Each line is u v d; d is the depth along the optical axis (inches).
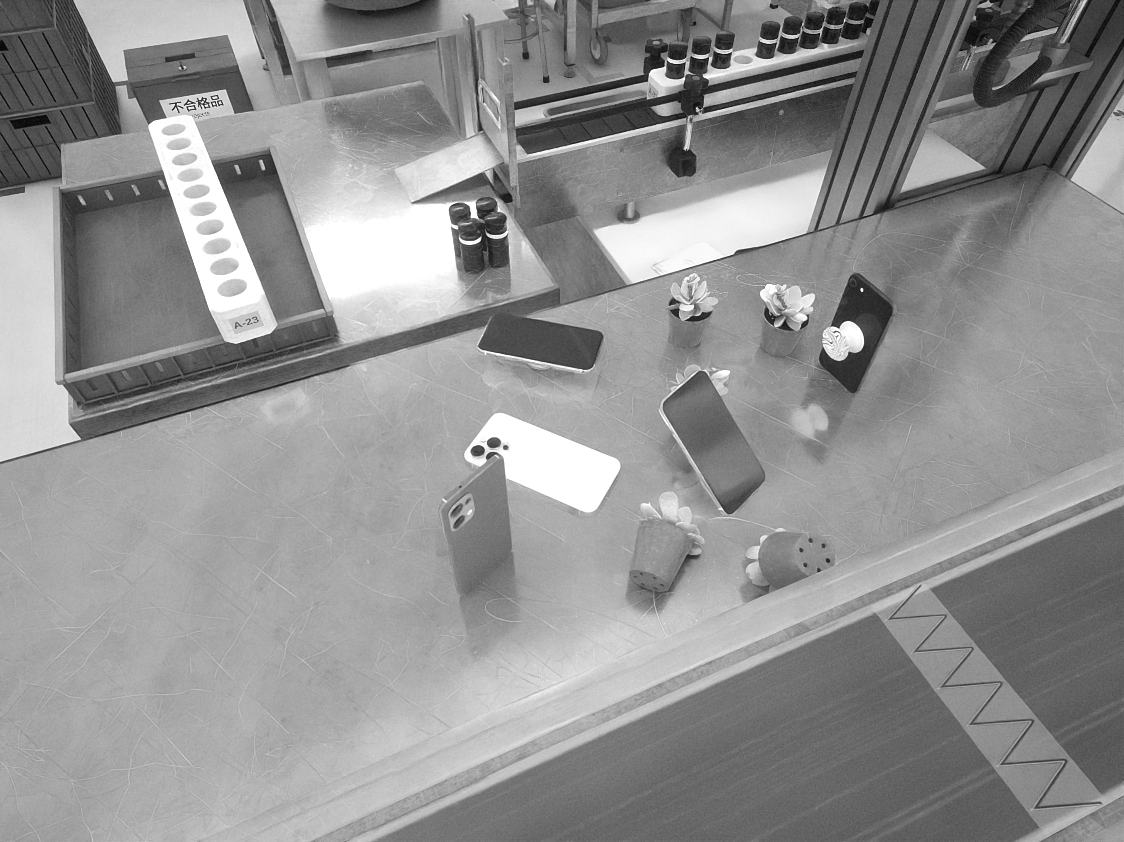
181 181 38.30
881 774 20.79
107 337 36.17
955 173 55.25
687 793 20.44
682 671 22.55
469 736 21.30
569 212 48.89
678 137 48.09
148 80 101.88
